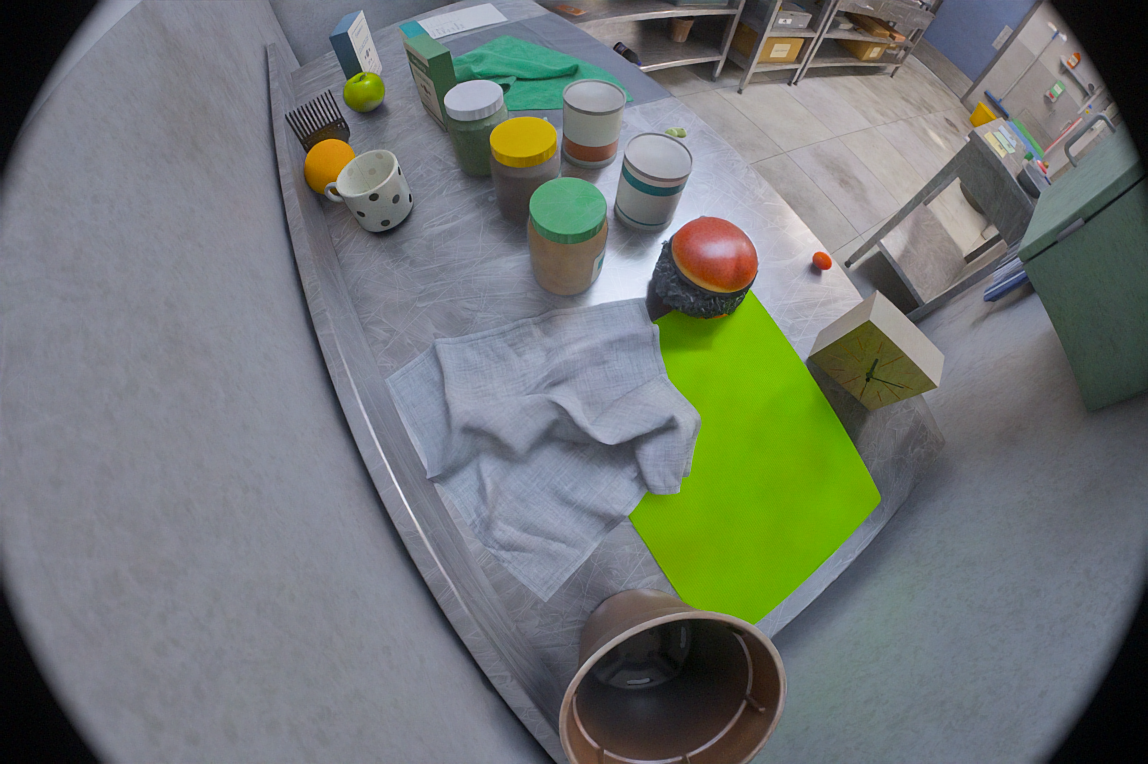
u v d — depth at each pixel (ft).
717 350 1.419
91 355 0.245
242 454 0.516
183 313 0.478
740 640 0.801
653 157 1.285
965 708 0.382
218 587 0.323
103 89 0.241
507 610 1.148
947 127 6.981
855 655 0.834
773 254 1.574
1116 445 0.419
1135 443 0.337
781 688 0.653
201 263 0.579
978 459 1.125
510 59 1.836
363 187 1.481
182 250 0.515
